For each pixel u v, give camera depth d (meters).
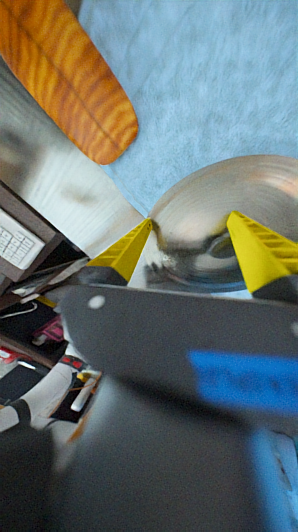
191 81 0.085
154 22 0.076
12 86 0.110
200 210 0.119
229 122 0.090
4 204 0.187
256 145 0.094
